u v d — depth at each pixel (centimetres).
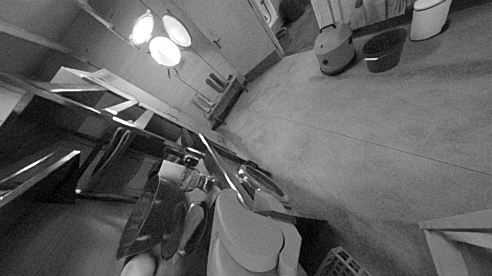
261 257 8.0
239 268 8.2
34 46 142.0
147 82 217.2
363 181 89.1
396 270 65.1
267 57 249.7
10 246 45.5
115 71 194.2
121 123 69.3
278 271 8.1
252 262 8.0
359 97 117.9
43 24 136.7
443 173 69.3
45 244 50.3
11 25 108.8
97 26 172.7
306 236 77.3
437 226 42.4
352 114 114.9
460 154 68.5
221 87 283.8
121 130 75.9
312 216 76.5
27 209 48.1
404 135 86.3
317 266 84.6
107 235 63.5
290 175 127.0
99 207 72.2
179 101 250.6
